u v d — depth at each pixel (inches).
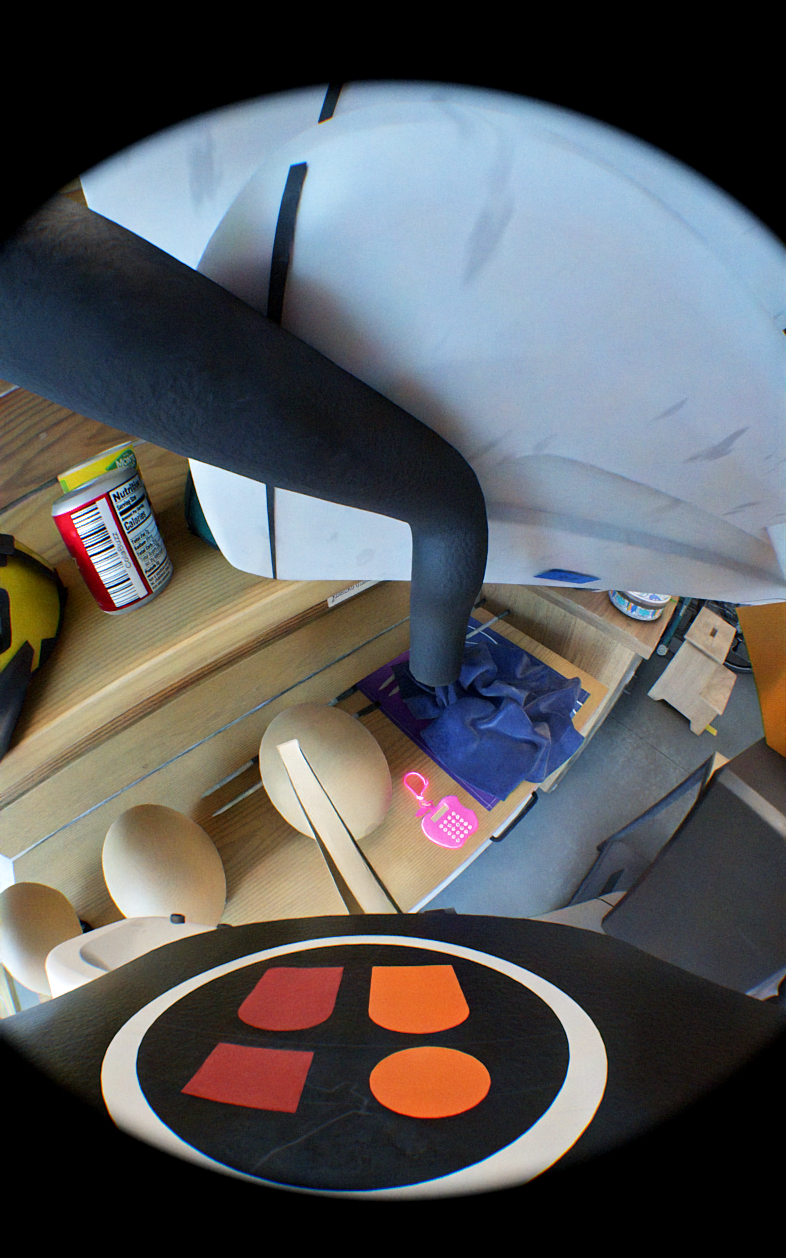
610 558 2.14
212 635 7.43
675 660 54.71
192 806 19.55
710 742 52.37
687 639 50.45
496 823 18.46
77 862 15.29
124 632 7.48
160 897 10.48
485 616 32.09
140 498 7.31
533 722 23.27
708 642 48.67
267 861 17.21
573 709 23.84
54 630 7.03
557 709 23.35
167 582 8.86
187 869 12.08
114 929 2.62
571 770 53.62
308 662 26.77
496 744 21.97
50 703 5.76
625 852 37.08
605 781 51.12
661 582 2.87
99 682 6.23
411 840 18.13
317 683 27.19
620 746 55.58
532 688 24.81
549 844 44.93
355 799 14.81
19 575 6.20
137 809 13.56
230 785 20.83
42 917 8.62
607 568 2.42
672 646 72.89
